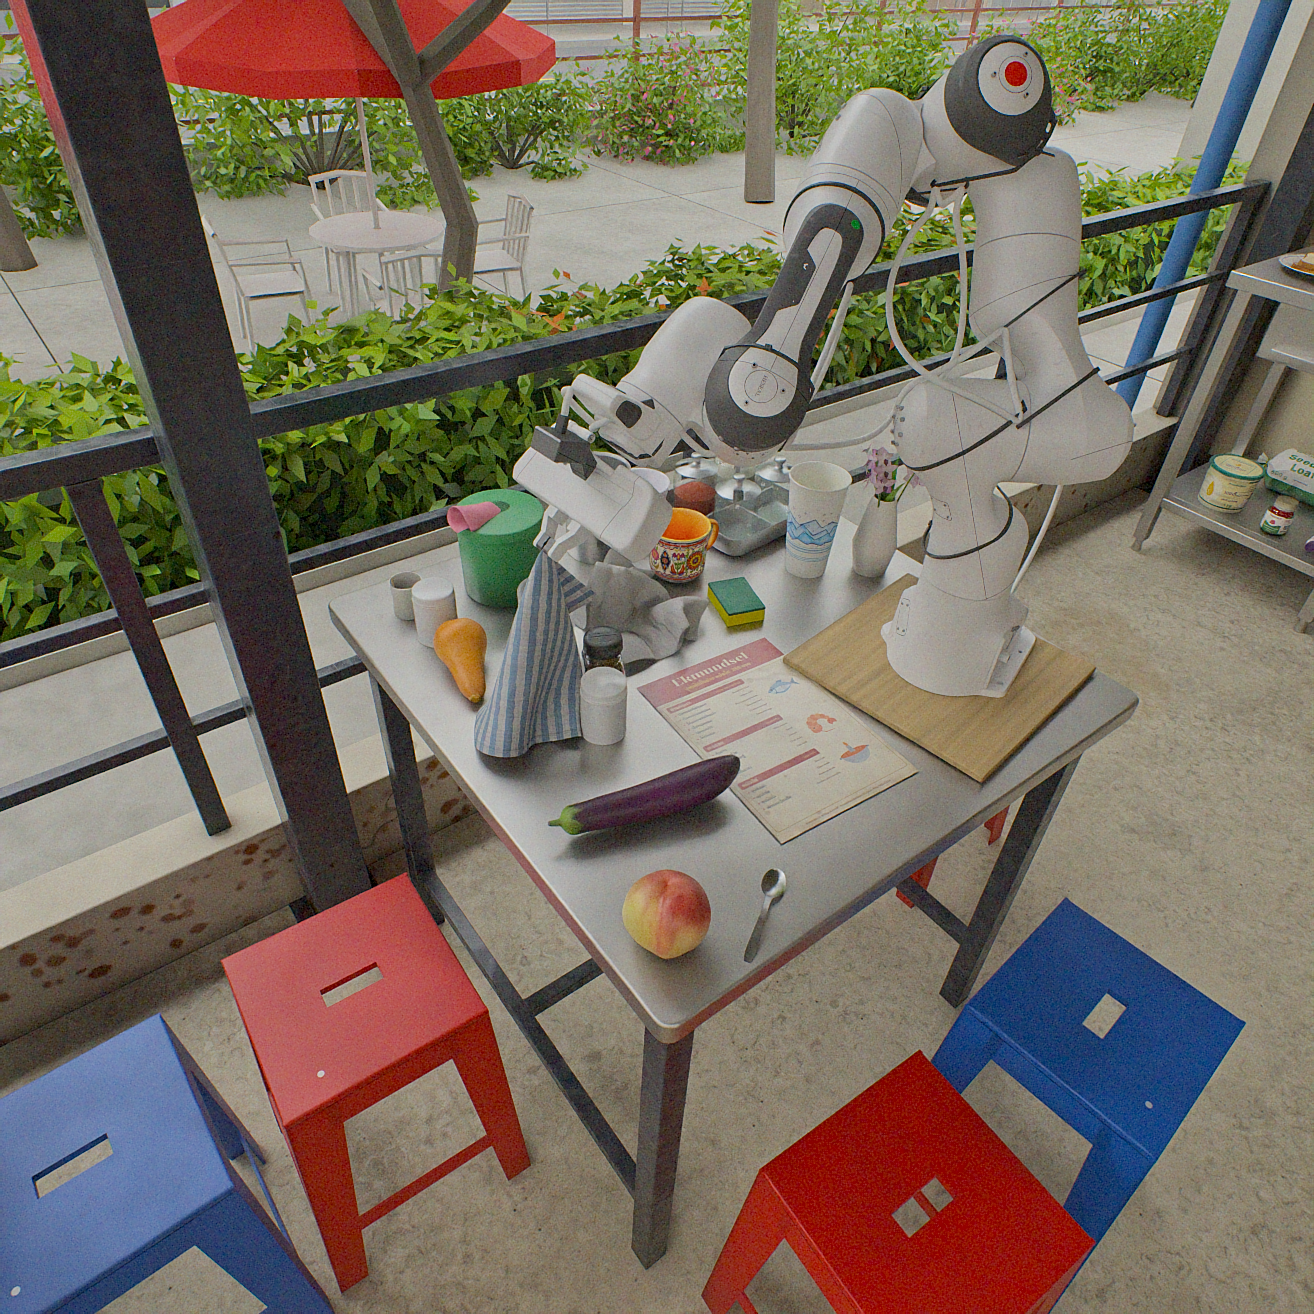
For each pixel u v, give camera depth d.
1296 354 2.367
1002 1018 1.182
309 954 1.213
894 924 1.816
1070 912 1.313
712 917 0.929
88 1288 0.928
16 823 1.925
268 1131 1.469
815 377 1.008
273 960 1.204
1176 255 2.926
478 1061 1.210
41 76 0.881
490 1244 1.359
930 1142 1.059
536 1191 1.417
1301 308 2.337
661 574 1.364
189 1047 1.569
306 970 1.195
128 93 0.889
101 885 1.553
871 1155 1.046
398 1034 1.133
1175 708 2.351
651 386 0.949
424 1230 1.370
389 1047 1.120
